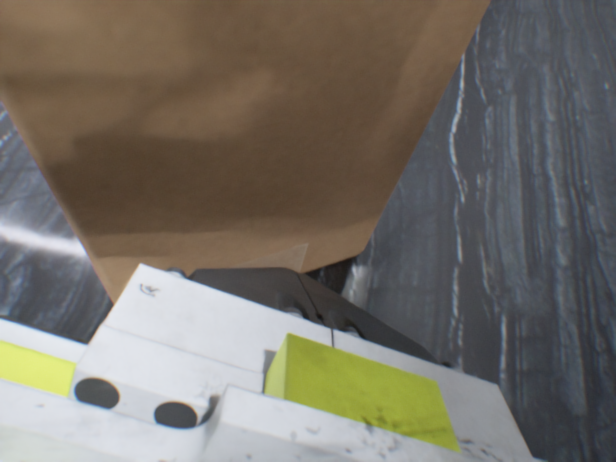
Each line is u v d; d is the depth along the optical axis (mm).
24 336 81
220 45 107
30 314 221
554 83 367
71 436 59
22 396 61
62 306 225
